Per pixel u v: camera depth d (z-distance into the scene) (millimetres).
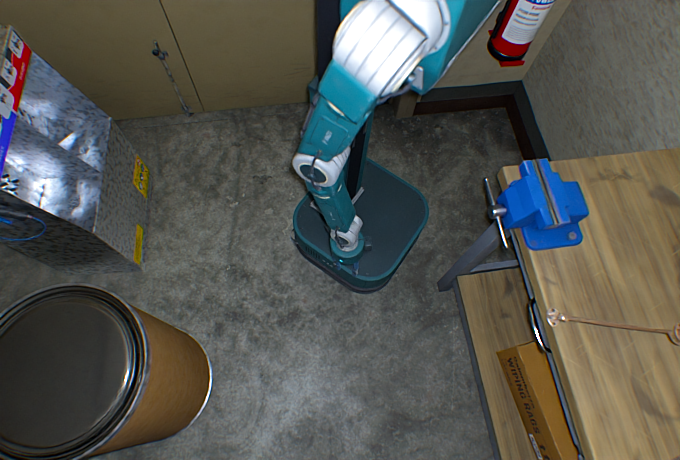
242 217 1867
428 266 1828
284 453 1542
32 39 1538
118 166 1561
